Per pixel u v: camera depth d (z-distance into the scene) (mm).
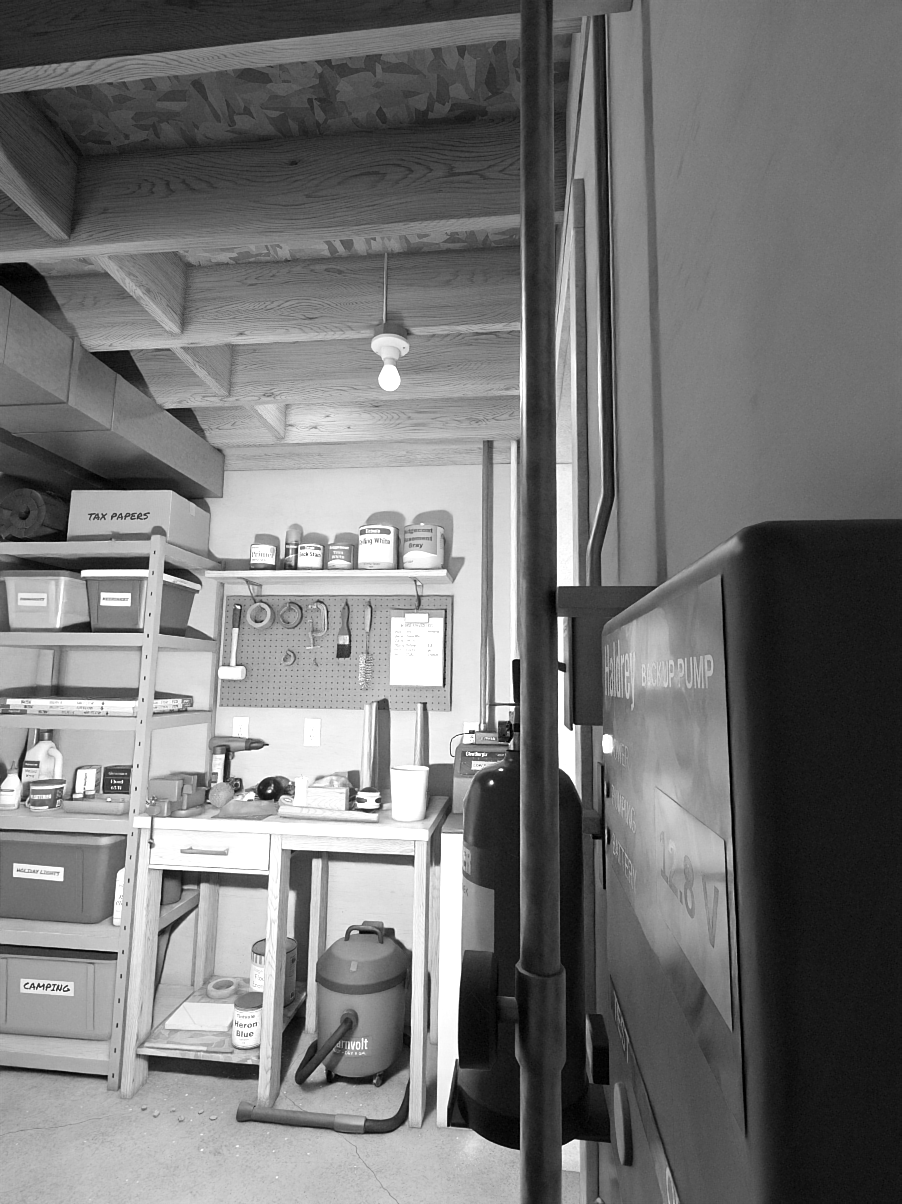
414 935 1920
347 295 1804
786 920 102
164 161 1454
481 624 2498
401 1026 2094
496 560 2595
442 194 1358
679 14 381
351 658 2581
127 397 2105
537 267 482
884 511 166
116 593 2295
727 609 116
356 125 1390
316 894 2391
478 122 1371
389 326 1744
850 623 106
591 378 859
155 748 2660
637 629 204
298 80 1288
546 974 416
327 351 2234
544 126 499
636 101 523
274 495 2750
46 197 1385
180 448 2432
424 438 2577
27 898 2195
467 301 1757
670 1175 159
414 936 1919
